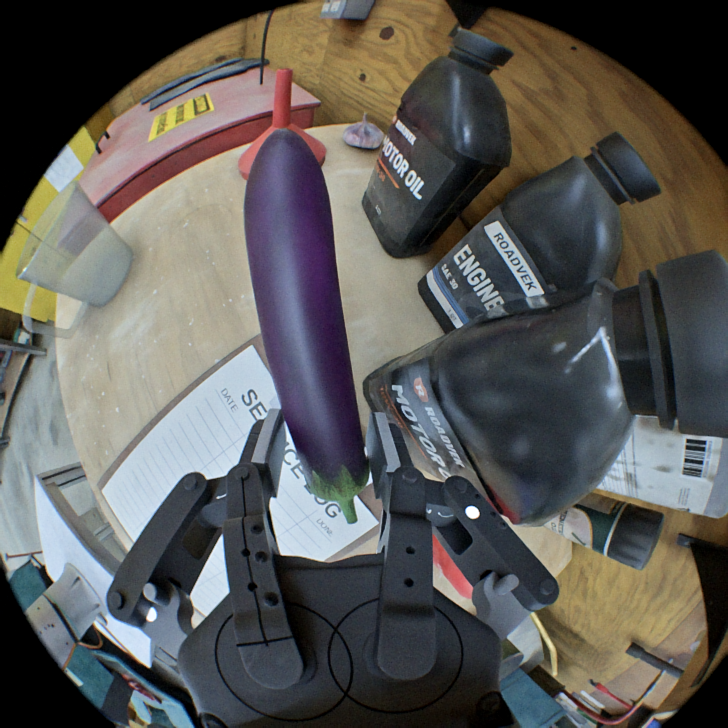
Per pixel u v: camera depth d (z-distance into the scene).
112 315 0.134
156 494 0.159
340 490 0.099
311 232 0.083
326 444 0.096
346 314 0.218
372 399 0.200
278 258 0.080
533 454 0.060
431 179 0.118
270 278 0.083
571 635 0.470
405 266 0.234
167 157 0.100
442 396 0.089
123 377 0.147
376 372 0.205
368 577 0.052
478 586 0.060
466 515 0.072
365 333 0.224
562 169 0.057
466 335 0.072
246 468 0.069
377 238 0.223
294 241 0.080
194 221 0.158
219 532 0.067
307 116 0.173
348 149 0.204
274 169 0.066
